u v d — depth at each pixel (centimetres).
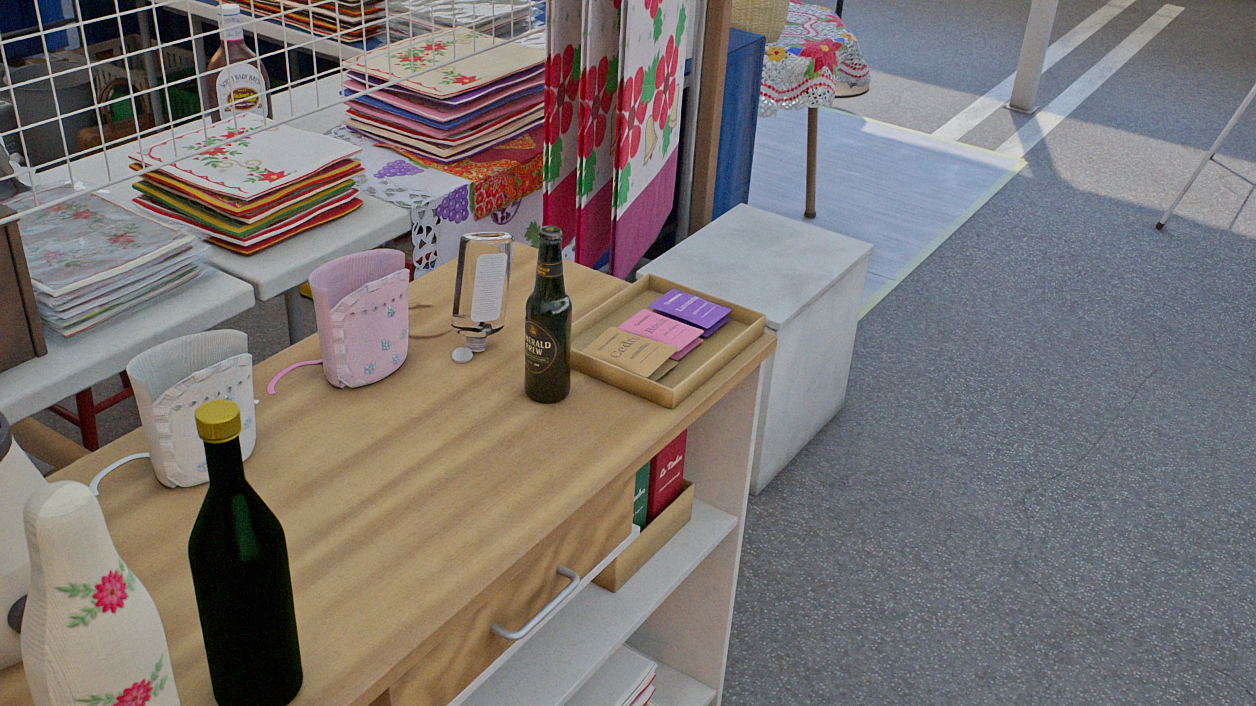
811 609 237.8
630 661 198.4
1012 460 284.2
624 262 209.6
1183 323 346.0
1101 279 366.8
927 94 502.9
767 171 423.2
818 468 277.3
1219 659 232.2
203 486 136.8
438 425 149.3
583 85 192.6
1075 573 251.2
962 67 536.4
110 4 450.3
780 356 250.7
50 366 161.1
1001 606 241.5
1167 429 299.0
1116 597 245.6
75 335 167.9
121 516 131.6
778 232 278.9
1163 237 395.1
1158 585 249.4
